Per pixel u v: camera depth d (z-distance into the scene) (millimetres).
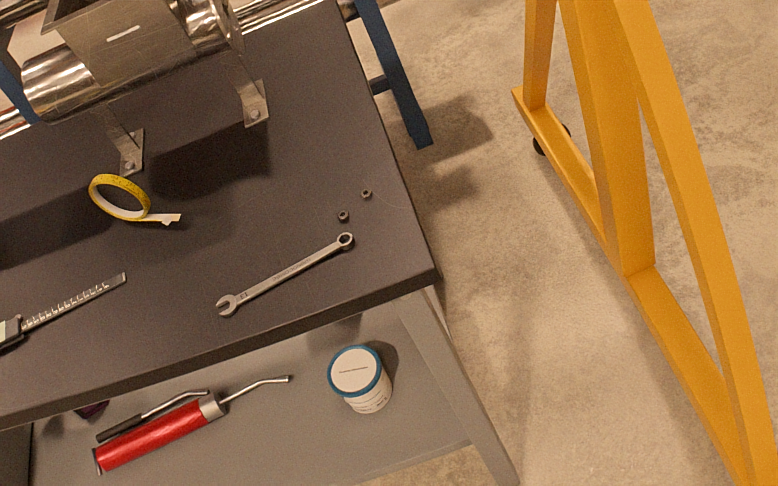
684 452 1186
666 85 845
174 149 1130
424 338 917
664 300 1248
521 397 1401
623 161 1132
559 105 1981
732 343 880
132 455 1352
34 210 1140
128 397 1508
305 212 928
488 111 2068
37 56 1048
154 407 1415
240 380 1449
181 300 887
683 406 1254
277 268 873
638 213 1213
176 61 1020
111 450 1354
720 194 1573
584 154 1820
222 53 1042
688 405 1251
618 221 1214
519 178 1842
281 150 1037
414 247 823
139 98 1281
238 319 833
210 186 1033
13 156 1289
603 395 1337
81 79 1013
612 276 1531
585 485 1215
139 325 878
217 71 1255
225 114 1152
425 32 2459
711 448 1170
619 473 1207
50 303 963
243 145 1077
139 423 1410
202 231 968
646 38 840
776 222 1459
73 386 836
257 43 1276
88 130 1262
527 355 1468
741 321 876
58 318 935
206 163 1076
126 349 855
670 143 853
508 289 1609
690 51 1941
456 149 2002
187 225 988
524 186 1817
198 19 998
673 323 1207
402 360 1356
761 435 895
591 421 1306
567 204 1724
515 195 1806
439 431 1218
